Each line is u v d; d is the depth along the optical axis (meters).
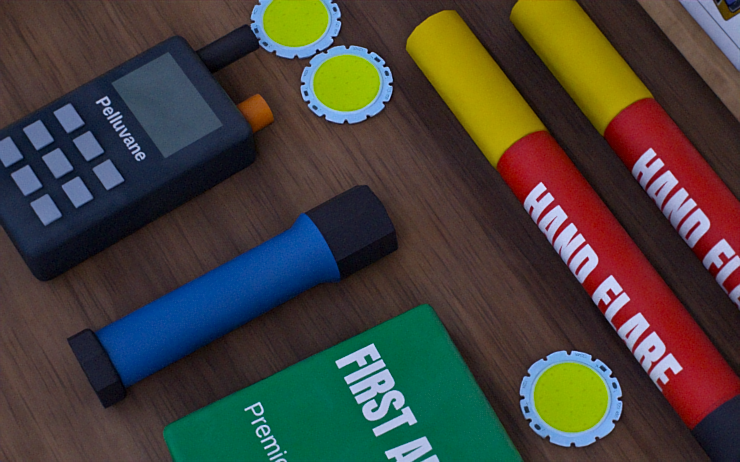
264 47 0.673
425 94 0.664
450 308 0.617
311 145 0.652
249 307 0.593
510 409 0.597
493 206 0.639
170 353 0.586
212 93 0.628
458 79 0.638
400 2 0.686
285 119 0.658
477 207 0.638
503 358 0.607
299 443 0.553
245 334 0.611
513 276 0.624
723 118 0.659
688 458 0.588
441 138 0.654
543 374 0.602
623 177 0.645
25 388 0.600
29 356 0.607
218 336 0.595
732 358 0.608
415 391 0.562
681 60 0.672
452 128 0.656
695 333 0.585
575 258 0.605
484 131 0.630
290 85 0.666
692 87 0.666
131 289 0.620
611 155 0.650
